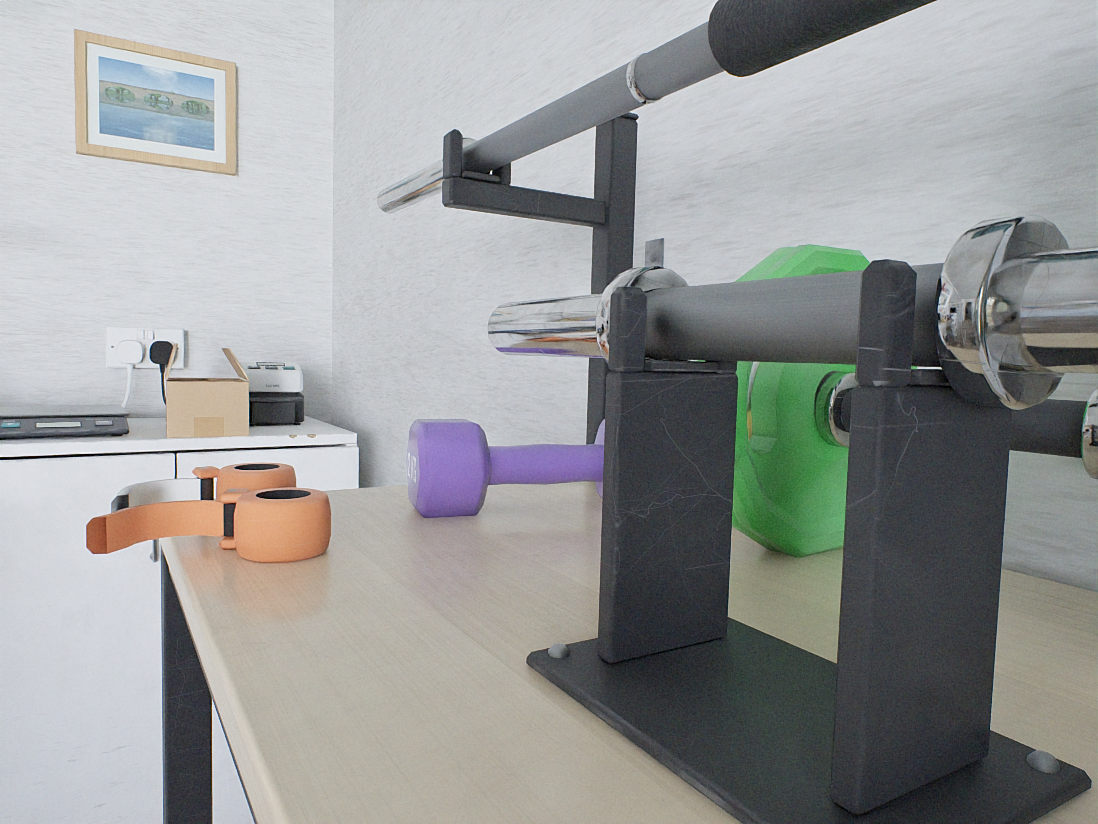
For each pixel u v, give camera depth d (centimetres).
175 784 55.9
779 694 25.5
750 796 19.5
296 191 176.0
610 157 72.4
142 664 124.9
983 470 20.3
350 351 169.8
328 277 181.3
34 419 123.9
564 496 63.3
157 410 164.2
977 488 20.2
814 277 22.3
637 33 79.9
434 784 20.7
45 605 117.2
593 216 72.1
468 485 53.0
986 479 20.4
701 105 71.7
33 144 149.3
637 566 27.6
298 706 24.9
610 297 28.5
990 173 48.8
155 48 157.0
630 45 81.0
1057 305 16.0
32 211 150.0
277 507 41.0
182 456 125.7
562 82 92.6
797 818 18.6
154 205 161.0
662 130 76.6
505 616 34.0
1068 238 45.0
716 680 26.5
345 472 140.4
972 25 49.7
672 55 42.3
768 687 26.0
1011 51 47.6
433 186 73.1
